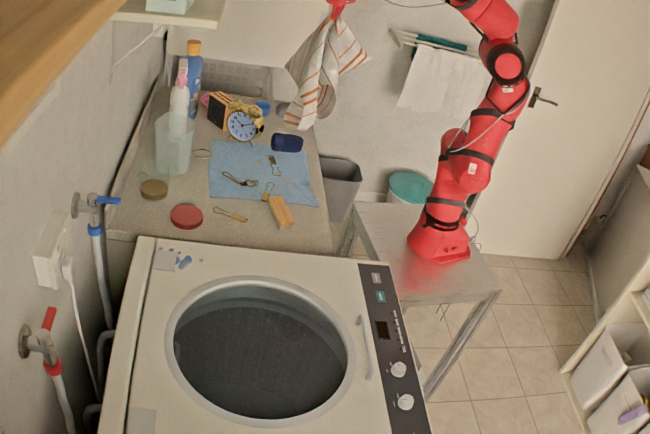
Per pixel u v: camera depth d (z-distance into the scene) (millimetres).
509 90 1269
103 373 1118
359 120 2785
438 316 2457
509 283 2779
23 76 160
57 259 723
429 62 2308
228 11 1708
